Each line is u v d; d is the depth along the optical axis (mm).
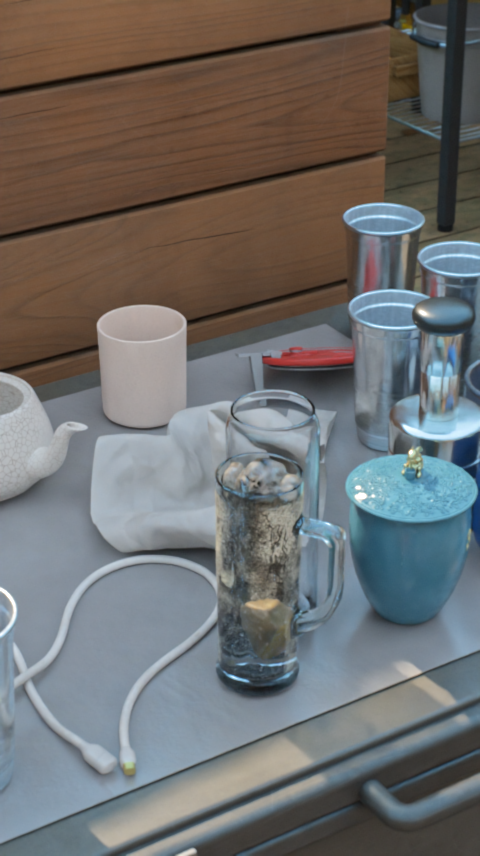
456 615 1223
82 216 1633
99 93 1588
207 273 1739
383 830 1154
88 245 1649
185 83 1633
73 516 1357
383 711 1127
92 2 1547
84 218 1721
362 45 1726
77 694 1147
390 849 1166
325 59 1709
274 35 1666
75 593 1246
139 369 1455
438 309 1257
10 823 1033
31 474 1355
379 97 1765
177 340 1459
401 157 4004
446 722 1125
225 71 1652
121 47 1582
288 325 1684
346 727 1113
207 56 1648
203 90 1647
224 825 1040
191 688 1151
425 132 3557
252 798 1061
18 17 1514
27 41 1528
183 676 1163
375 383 1409
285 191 1750
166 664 1172
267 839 1061
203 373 1586
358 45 1723
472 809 1198
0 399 1441
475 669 1167
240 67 1659
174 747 1095
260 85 1680
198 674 1165
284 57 1682
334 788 1075
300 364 1507
